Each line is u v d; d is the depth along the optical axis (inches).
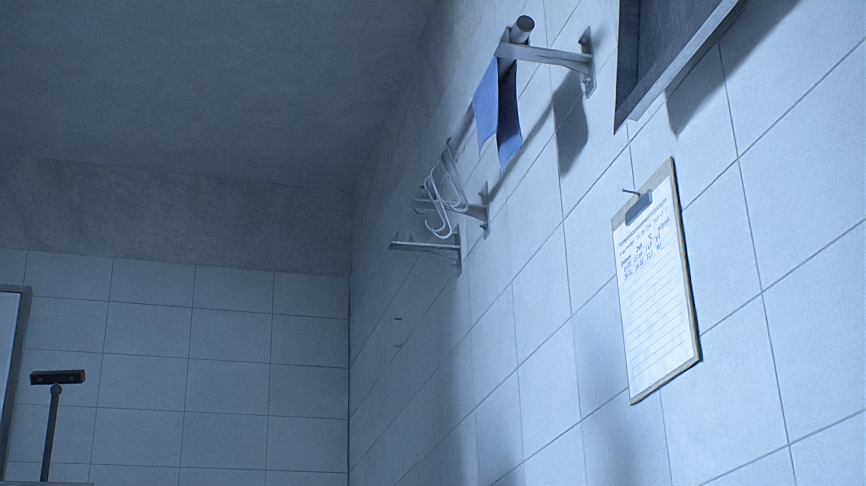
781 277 53.22
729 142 59.22
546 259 84.88
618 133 73.71
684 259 62.37
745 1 59.02
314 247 168.39
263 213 168.45
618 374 70.18
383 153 153.31
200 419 151.43
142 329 154.65
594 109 78.25
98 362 150.90
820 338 49.70
